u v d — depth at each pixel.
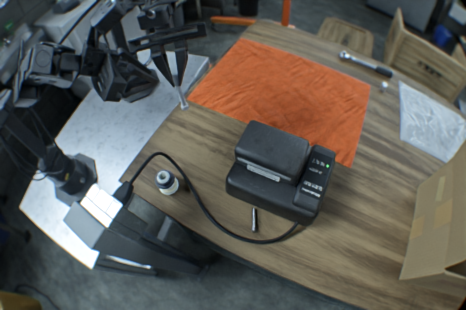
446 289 0.305
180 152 0.575
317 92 0.647
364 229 0.453
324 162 0.443
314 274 0.419
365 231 0.450
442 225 0.313
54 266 1.169
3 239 1.082
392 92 0.645
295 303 1.055
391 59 1.625
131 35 1.513
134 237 0.440
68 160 0.710
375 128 0.579
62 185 0.673
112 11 0.260
